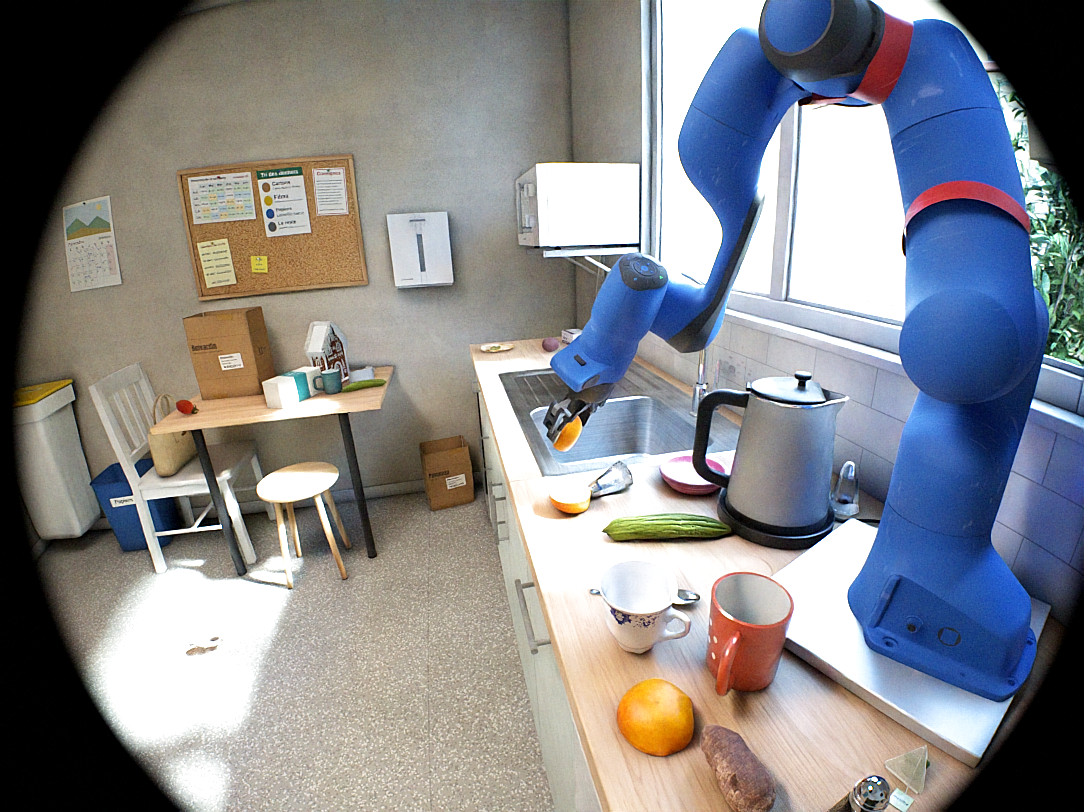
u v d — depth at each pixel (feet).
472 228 7.718
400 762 4.111
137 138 6.028
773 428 2.166
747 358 3.705
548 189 5.033
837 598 1.829
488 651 5.392
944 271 1.189
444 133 7.155
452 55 6.807
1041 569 1.682
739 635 1.427
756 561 2.172
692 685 1.569
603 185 5.154
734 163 1.803
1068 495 1.563
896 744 1.277
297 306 7.443
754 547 2.271
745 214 1.925
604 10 5.583
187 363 7.268
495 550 7.190
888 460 2.499
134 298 6.745
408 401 8.381
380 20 6.403
